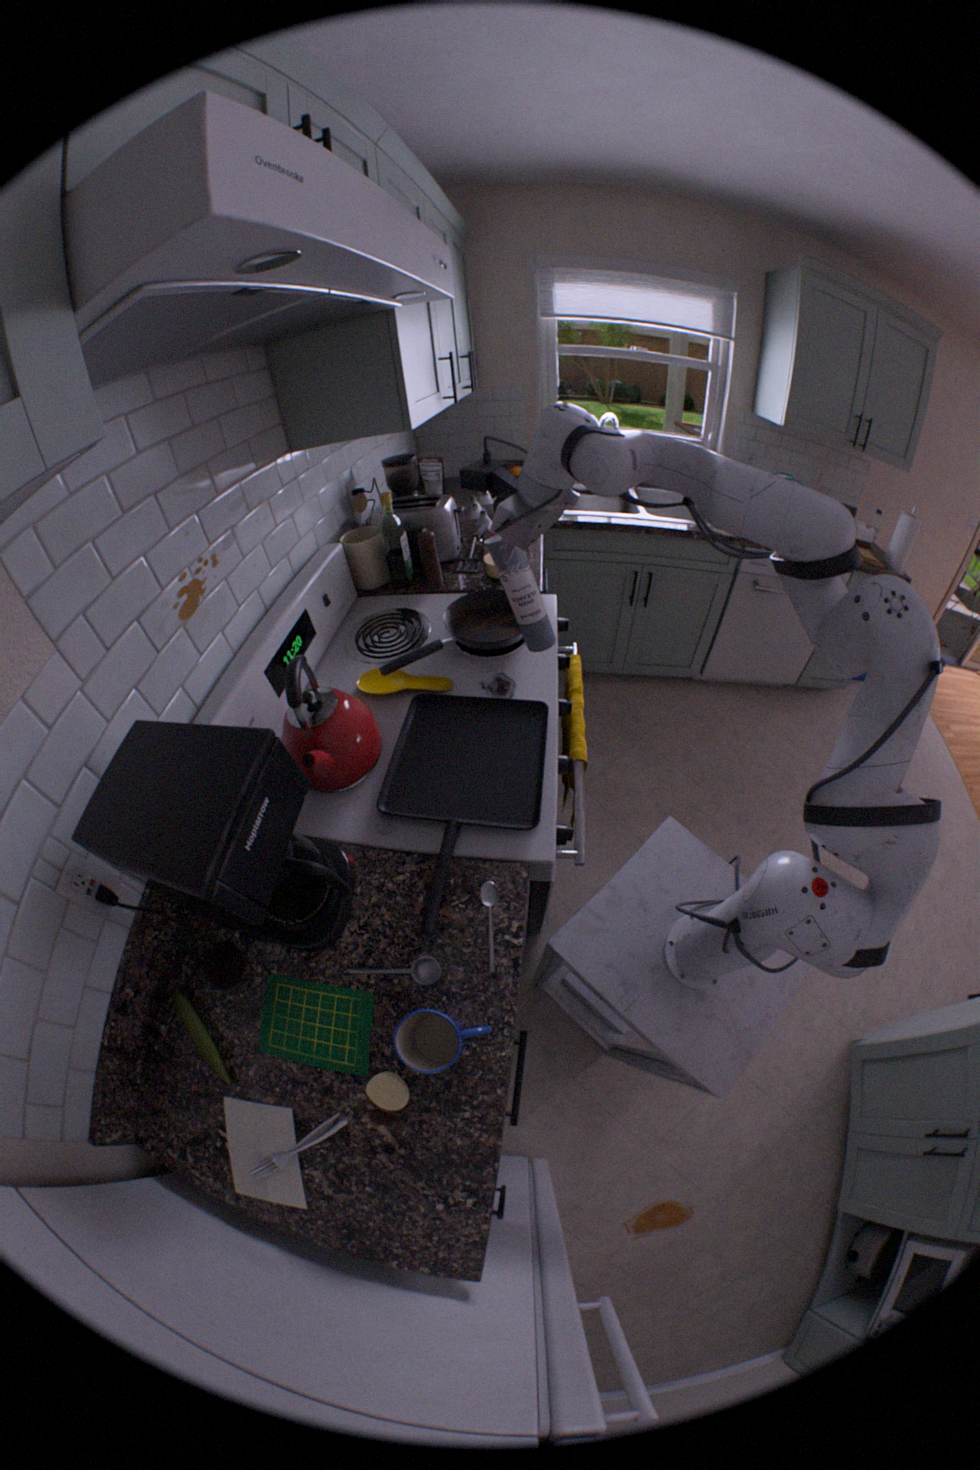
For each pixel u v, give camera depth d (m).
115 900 0.397
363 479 1.260
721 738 1.839
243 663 0.714
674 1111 0.876
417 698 0.850
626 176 0.522
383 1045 0.453
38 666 0.321
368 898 0.600
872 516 1.531
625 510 1.728
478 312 1.213
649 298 1.044
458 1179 0.319
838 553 0.301
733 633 1.723
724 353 1.196
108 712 0.452
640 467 0.410
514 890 0.599
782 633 1.664
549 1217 0.438
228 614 0.725
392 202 0.211
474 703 0.836
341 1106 0.388
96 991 0.350
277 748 0.408
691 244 0.779
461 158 0.465
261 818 0.378
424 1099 0.401
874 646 0.270
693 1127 0.821
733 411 1.380
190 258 0.102
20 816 0.288
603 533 1.471
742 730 1.859
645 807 1.648
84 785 0.405
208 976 0.486
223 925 0.536
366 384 0.699
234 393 0.575
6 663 0.269
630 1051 0.805
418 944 0.551
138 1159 0.256
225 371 0.523
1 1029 0.158
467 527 1.423
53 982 0.278
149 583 0.507
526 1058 1.071
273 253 0.149
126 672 0.484
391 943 0.553
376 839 0.675
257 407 0.657
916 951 0.984
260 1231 0.230
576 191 0.672
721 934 0.391
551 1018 1.156
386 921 0.576
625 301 1.074
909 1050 0.524
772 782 1.652
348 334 0.600
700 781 1.700
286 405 0.727
